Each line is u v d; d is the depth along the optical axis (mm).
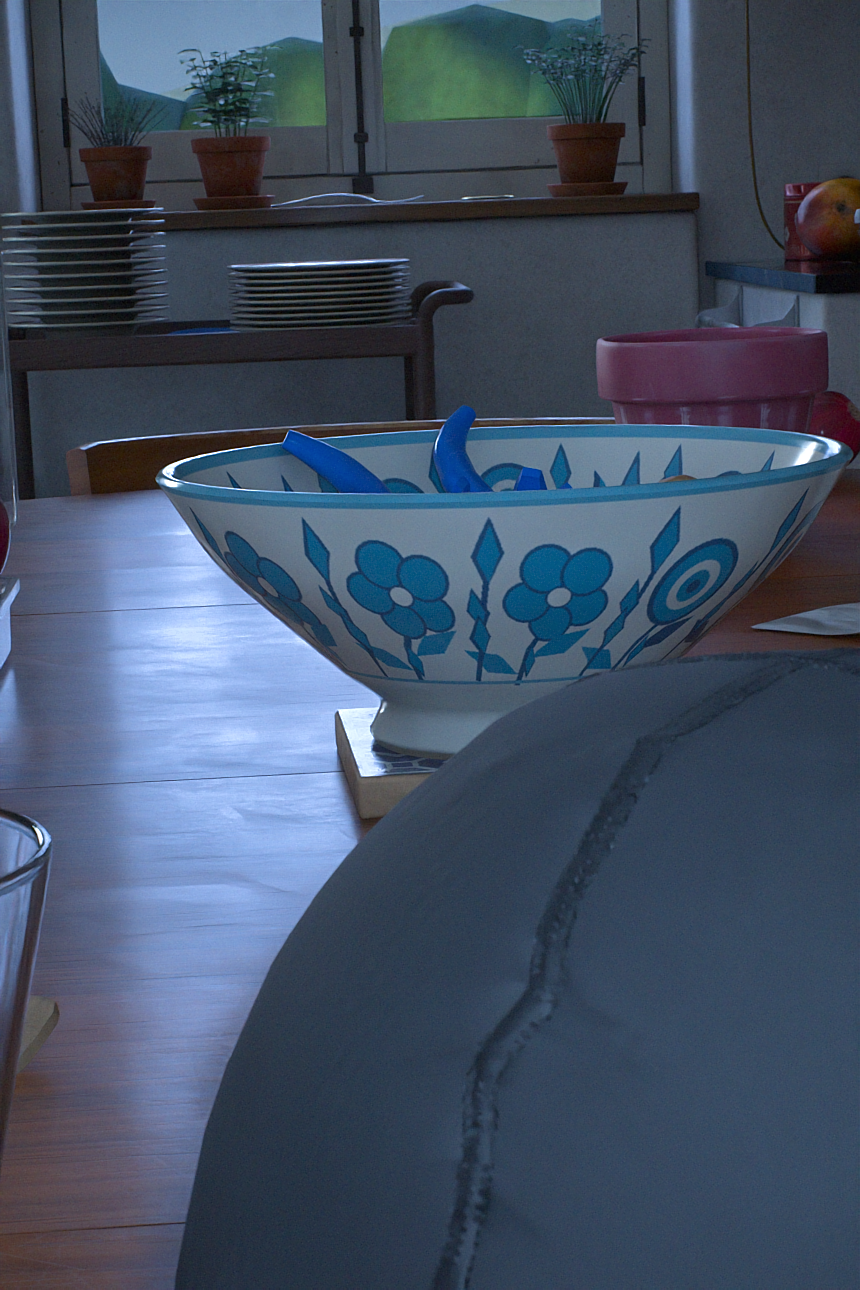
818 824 314
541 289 4089
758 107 4120
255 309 3634
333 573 879
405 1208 309
